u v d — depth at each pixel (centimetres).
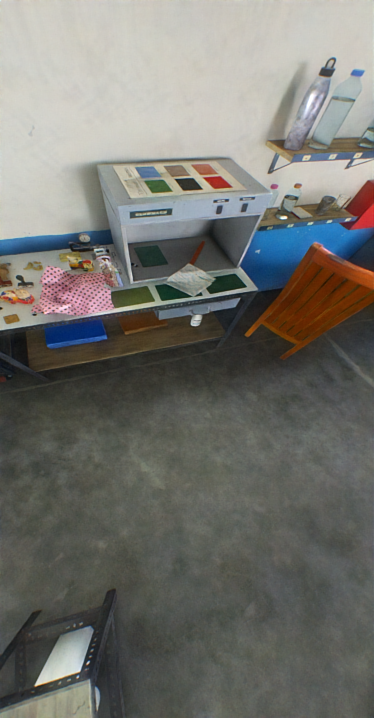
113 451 146.3
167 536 125.6
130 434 152.2
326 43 80.1
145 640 105.7
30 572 115.4
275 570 120.7
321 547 126.6
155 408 162.1
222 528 128.7
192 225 132.1
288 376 181.0
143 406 162.4
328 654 106.4
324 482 143.4
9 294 104.0
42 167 93.2
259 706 97.7
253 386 174.9
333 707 98.6
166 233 132.9
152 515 130.1
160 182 88.3
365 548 127.4
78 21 64.3
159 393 168.1
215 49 75.2
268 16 71.6
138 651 103.9
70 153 91.2
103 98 79.4
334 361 190.5
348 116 102.9
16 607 108.9
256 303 220.3
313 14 73.4
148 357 183.3
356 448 155.1
